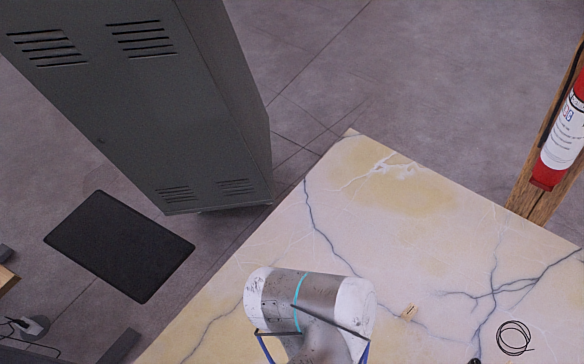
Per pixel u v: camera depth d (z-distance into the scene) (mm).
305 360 407
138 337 1761
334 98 2306
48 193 2044
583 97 910
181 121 1344
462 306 1016
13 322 1677
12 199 2028
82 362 1737
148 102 1258
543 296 1029
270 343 973
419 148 2185
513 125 2254
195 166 1549
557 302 1024
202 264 1914
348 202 1123
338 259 1058
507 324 1000
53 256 1917
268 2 2594
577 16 2591
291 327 429
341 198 1127
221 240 1962
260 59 2408
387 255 1065
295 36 2484
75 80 1154
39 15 986
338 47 2455
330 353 410
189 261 1919
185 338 975
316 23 2529
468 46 2476
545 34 2526
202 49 1175
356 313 398
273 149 2167
